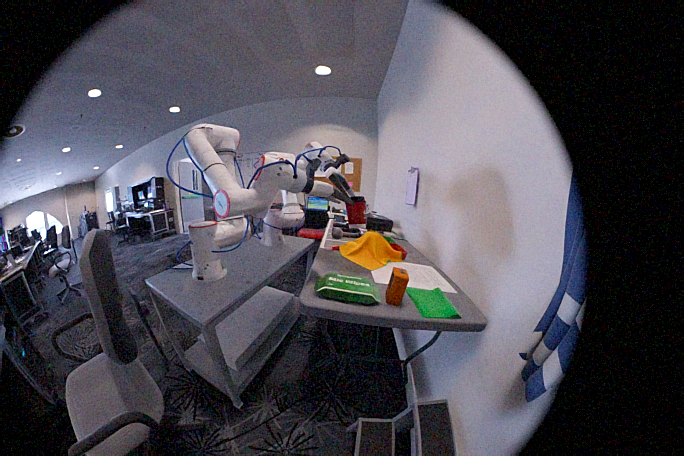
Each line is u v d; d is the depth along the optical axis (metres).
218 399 0.763
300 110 2.442
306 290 0.568
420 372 0.689
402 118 1.146
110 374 0.351
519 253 0.213
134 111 1.724
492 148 0.256
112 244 3.626
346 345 1.177
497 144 0.219
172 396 0.713
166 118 2.488
